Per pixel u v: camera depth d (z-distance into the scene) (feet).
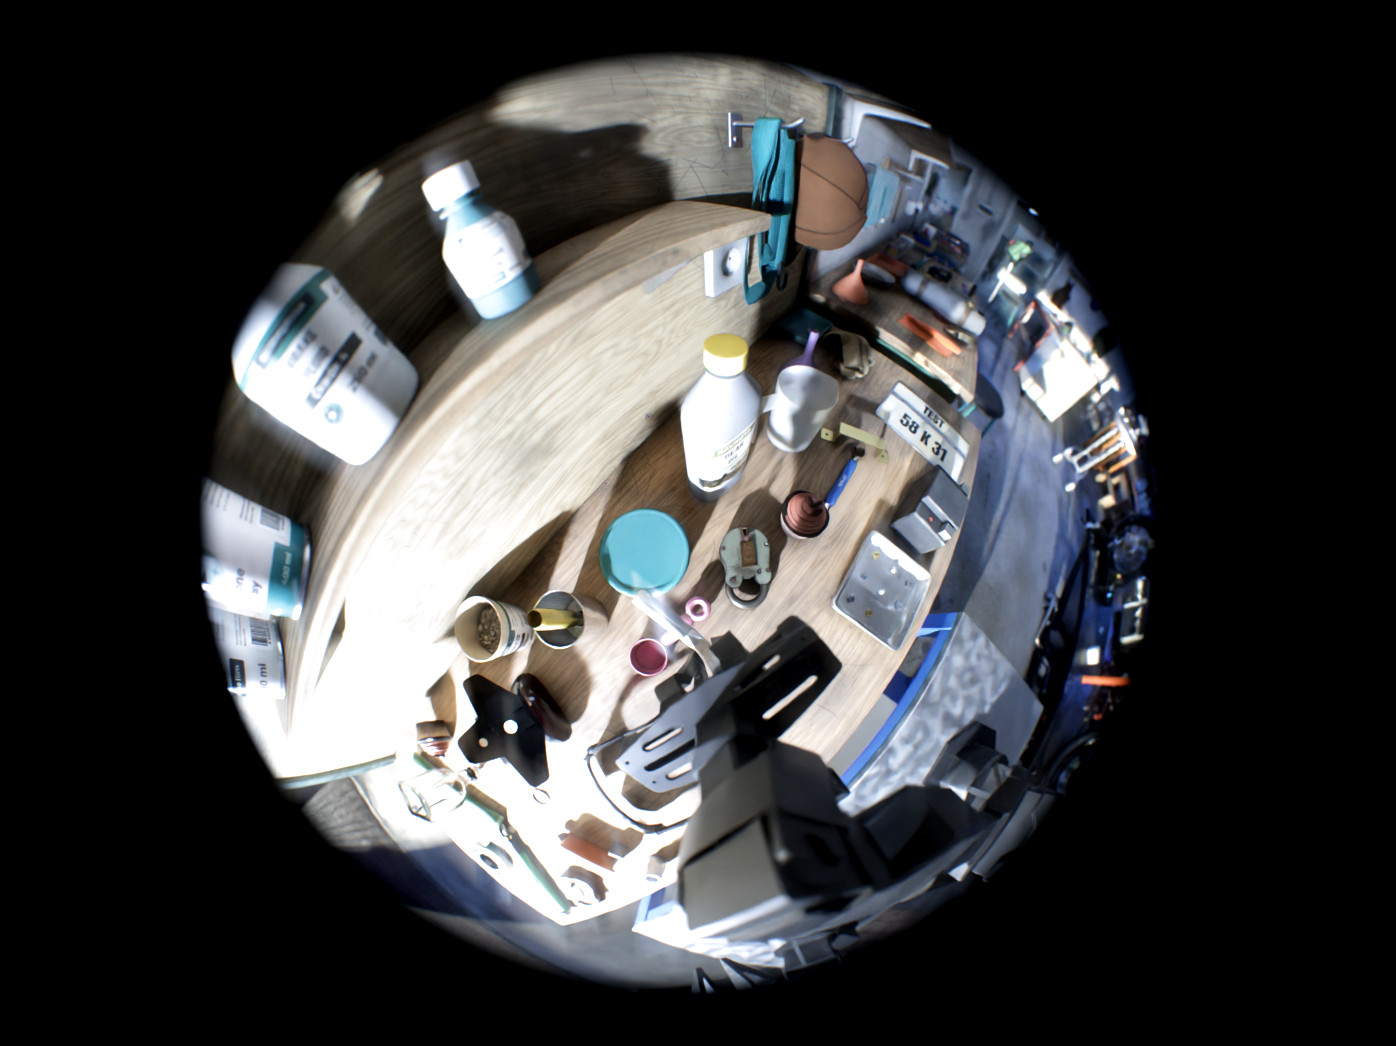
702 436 0.837
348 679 0.568
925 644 3.358
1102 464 2.969
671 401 1.411
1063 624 2.467
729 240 0.465
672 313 0.961
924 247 2.391
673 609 1.217
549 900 0.597
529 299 0.369
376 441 0.282
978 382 2.826
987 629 3.207
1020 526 3.639
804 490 1.332
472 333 0.359
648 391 1.210
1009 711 0.861
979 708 0.939
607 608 1.238
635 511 1.133
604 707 1.101
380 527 0.309
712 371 0.683
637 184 0.437
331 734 0.475
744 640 1.152
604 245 0.423
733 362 0.636
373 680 0.701
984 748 0.734
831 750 0.949
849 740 2.281
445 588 0.905
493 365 0.334
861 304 1.719
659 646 1.163
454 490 0.730
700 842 0.203
